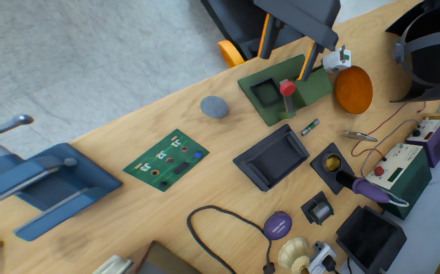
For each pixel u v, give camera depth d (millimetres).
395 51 360
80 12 595
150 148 249
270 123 339
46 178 177
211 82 286
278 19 230
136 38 693
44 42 555
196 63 824
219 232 320
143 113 242
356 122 499
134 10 678
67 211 173
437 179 665
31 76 547
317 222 399
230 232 332
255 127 337
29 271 192
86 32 610
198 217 298
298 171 406
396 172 495
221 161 309
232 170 322
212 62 862
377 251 413
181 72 795
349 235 485
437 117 669
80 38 604
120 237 241
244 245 351
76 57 604
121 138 231
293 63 352
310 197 435
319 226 464
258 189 355
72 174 200
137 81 712
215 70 874
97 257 228
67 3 573
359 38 467
